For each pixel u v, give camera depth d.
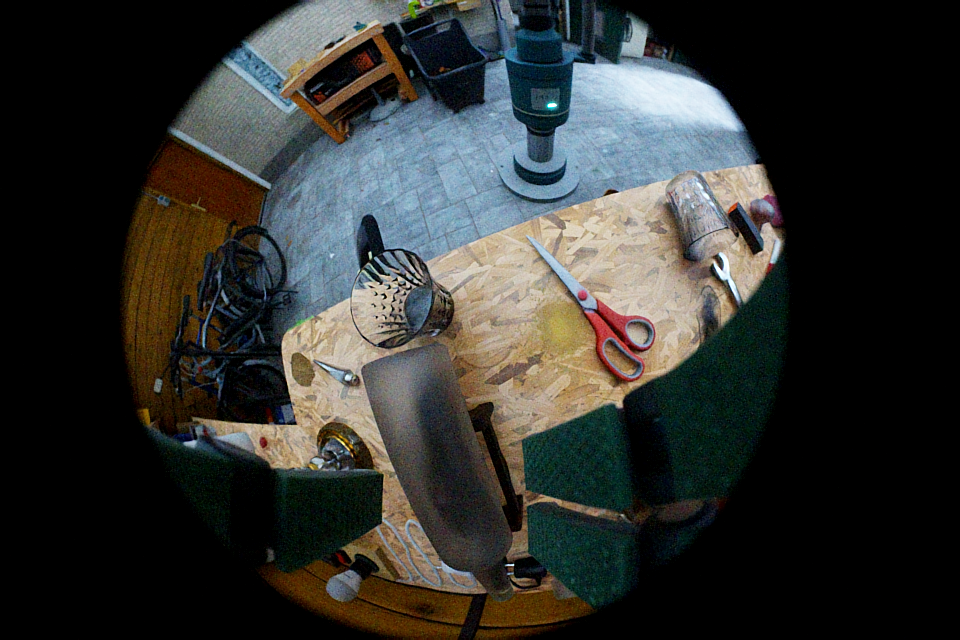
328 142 2.078
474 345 0.252
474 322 0.256
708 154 0.785
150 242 0.631
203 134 0.963
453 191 1.395
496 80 1.489
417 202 1.464
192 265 1.194
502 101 1.419
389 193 1.560
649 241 0.204
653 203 0.205
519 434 0.222
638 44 0.773
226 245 1.080
